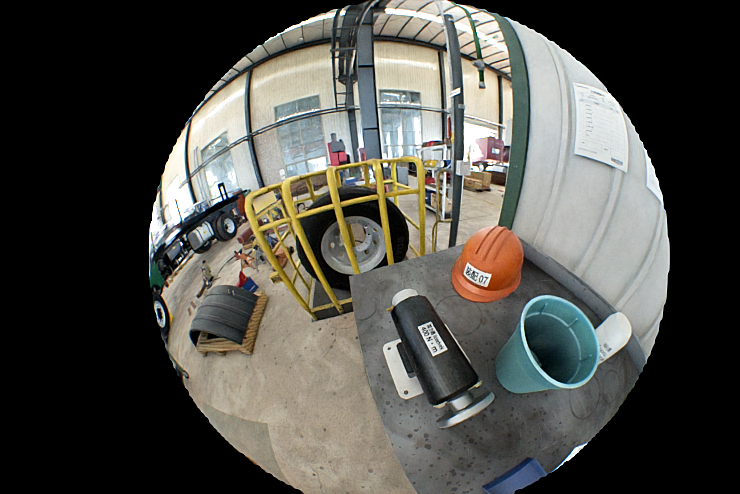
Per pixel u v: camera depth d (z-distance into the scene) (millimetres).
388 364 271
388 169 6892
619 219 202
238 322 874
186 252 1558
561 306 192
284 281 925
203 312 627
